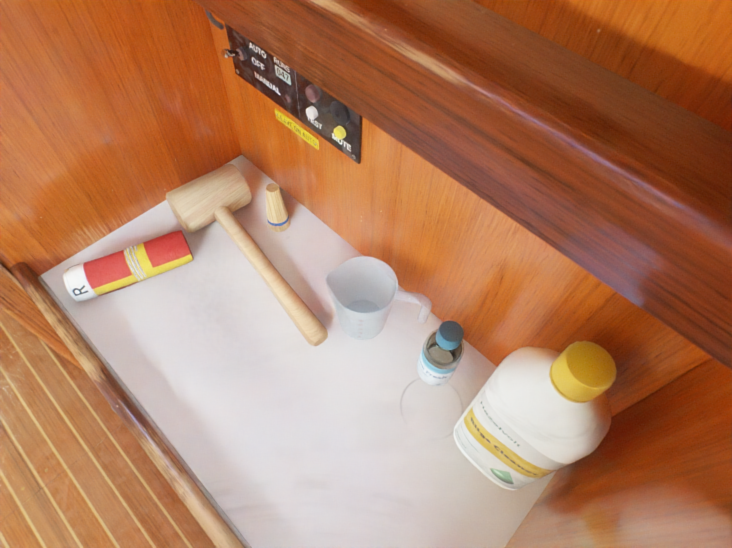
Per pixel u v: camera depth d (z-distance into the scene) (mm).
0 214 507
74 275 545
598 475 362
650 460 294
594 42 258
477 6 290
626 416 412
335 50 236
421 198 459
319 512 463
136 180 609
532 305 436
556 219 200
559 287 396
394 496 474
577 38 263
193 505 427
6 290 572
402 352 559
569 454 339
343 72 242
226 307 580
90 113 512
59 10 433
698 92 237
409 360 554
